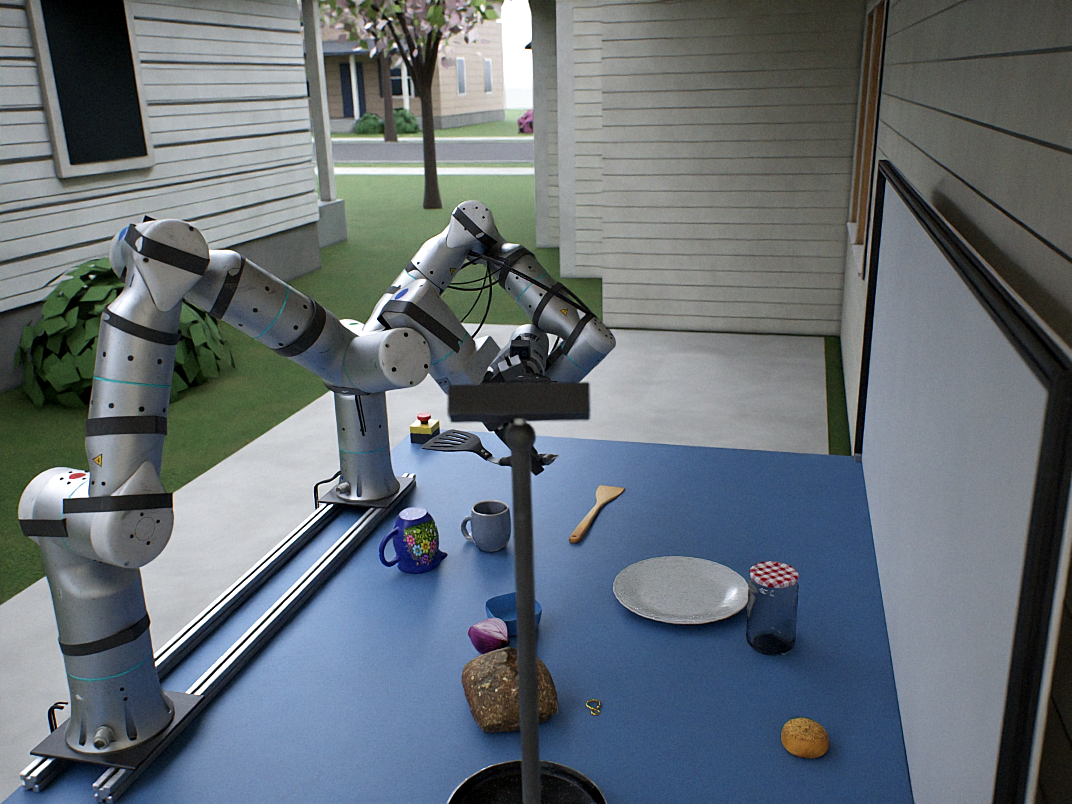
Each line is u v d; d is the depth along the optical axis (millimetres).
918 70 2927
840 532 2257
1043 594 764
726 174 6972
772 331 7229
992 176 1643
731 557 2152
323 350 1626
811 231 6944
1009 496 927
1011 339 863
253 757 1554
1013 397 933
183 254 1402
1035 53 1390
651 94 6935
